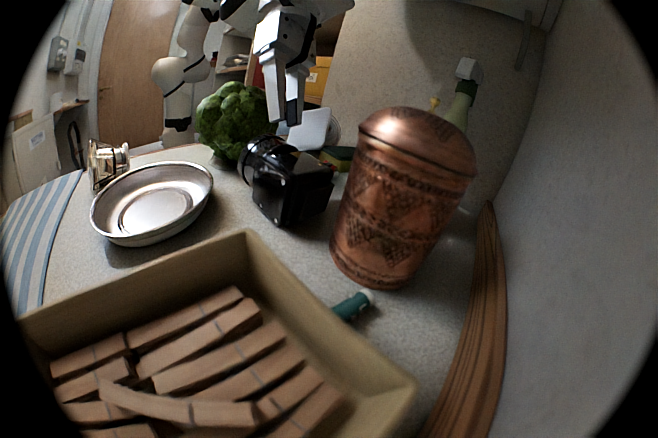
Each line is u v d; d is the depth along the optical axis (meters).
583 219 0.053
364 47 0.394
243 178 0.206
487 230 0.227
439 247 0.226
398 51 0.351
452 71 0.300
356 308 0.118
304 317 0.082
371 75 0.414
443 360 0.101
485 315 0.103
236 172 0.264
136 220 0.128
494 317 0.090
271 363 0.066
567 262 0.057
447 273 0.186
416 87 0.361
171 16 0.710
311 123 0.375
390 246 0.126
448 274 0.185
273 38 0.147
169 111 0.499
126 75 0.730
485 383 0.052
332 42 0.837
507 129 0.271
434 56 0.309
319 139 0.358
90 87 0.436
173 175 0.196
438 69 0.316
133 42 0.588
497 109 0.272
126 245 0.095
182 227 0.134
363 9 0.347
